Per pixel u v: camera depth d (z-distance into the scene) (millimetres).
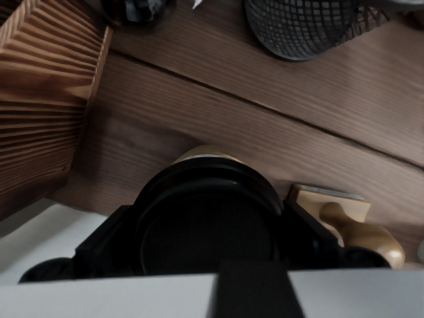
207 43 158
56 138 135
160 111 169
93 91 157
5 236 139
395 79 168
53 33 102
